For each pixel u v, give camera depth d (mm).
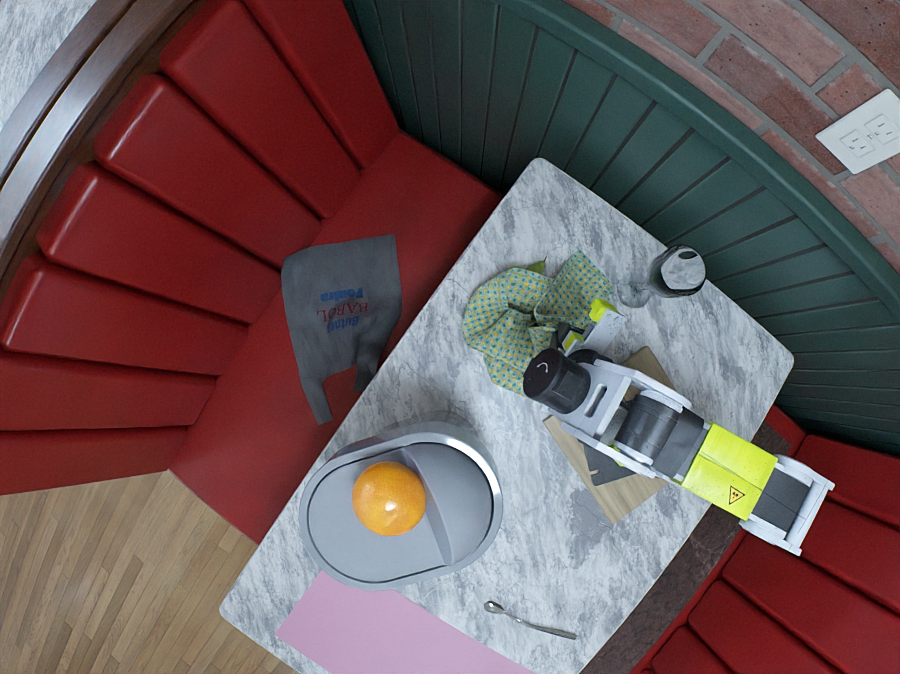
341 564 447
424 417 669
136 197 565
